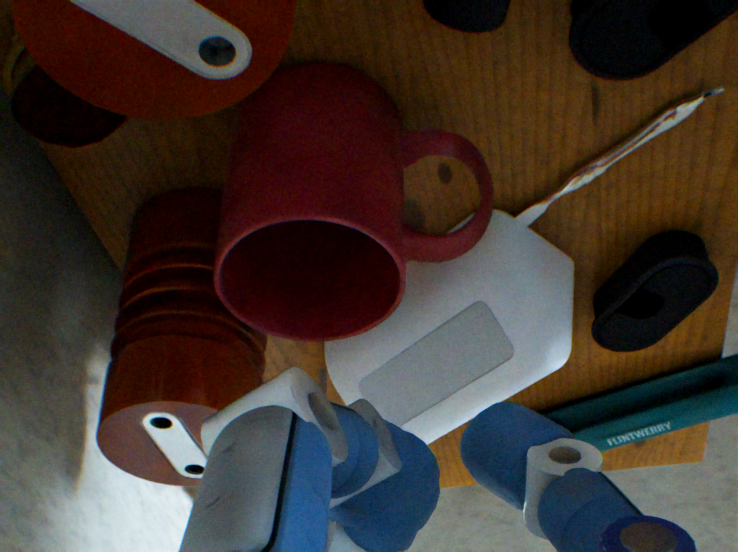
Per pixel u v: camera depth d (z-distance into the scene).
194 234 0.442
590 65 0.370
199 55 0.243
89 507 0.496
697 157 0.449
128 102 0.256
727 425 0.846
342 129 0.374
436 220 0.488
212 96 0.257
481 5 0.330
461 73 0.400
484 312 0.484
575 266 0.525
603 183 0.465
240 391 0.424
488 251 0.471
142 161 0.436
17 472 0.425
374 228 0.362
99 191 0.451
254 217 0.355
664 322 0.534
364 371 0.539
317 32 0.376
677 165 0.454
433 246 0.387
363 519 0.192
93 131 0.383
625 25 0.351
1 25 0.354
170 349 0.413
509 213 0.485
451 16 0.336
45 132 0.369
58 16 0.226
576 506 0.183
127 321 0.445
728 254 0.516
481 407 0.518
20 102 0.355
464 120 0.426
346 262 0.437
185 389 0.406
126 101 0.255
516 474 0.199
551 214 0.486
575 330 0.580
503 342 0.487
